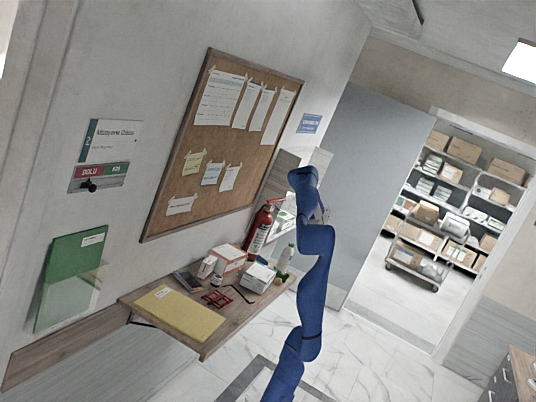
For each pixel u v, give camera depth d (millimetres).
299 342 1638
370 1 2670
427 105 4508
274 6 1987
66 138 1285
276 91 2399
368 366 4189
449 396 4248
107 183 1526
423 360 4695
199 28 1591
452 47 3894
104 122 1380
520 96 4235
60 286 1526
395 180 4584
